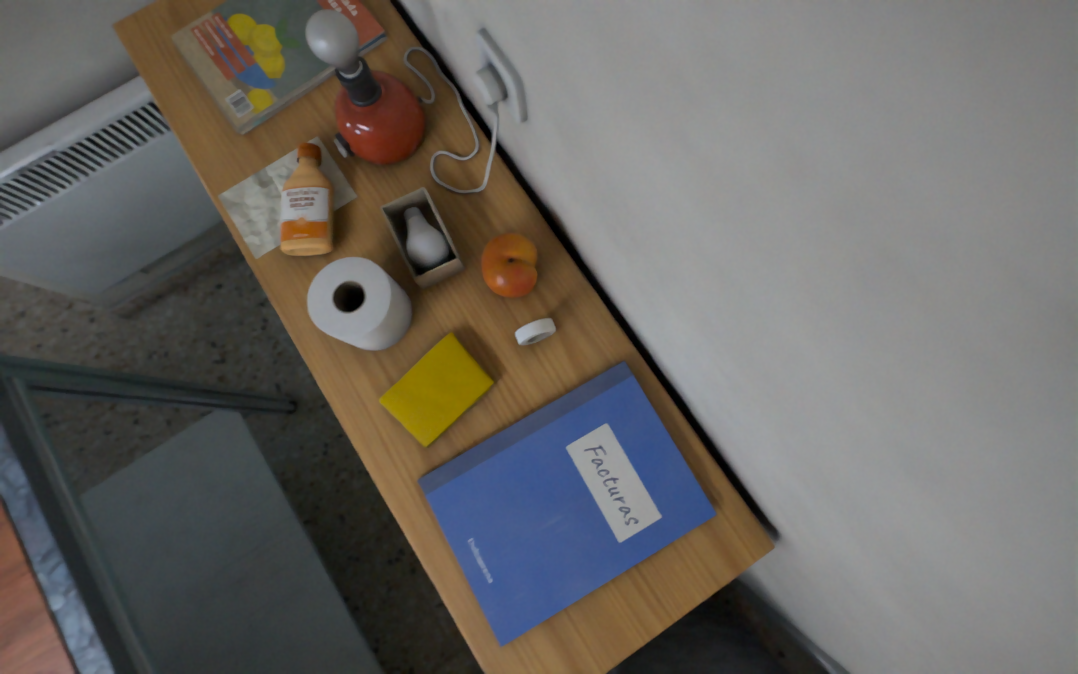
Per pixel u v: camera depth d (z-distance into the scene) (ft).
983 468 0.881
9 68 3.070
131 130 3.687
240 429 4.431
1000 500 0.890
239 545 4.252
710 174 1.102
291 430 5.182
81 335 5.396
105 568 2.372
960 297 0.718
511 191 2.668
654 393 2.462
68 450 5.173
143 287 5.228
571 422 2.396
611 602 2.290
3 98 3.180
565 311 2.543
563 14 1.270
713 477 2.386
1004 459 0.825
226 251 5.425
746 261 1.182
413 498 2.385
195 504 4.318
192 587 4.195
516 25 1.583
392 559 4.939
